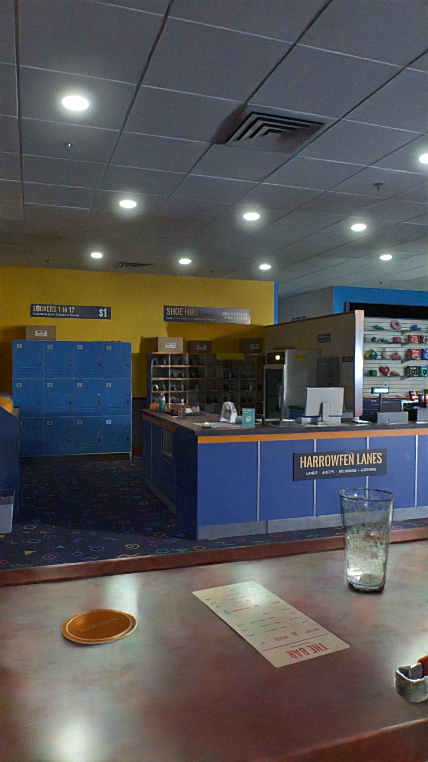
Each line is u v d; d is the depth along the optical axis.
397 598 0.831
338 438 4.847
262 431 4.583
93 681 0.605
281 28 2.421
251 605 0.800
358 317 6.835
